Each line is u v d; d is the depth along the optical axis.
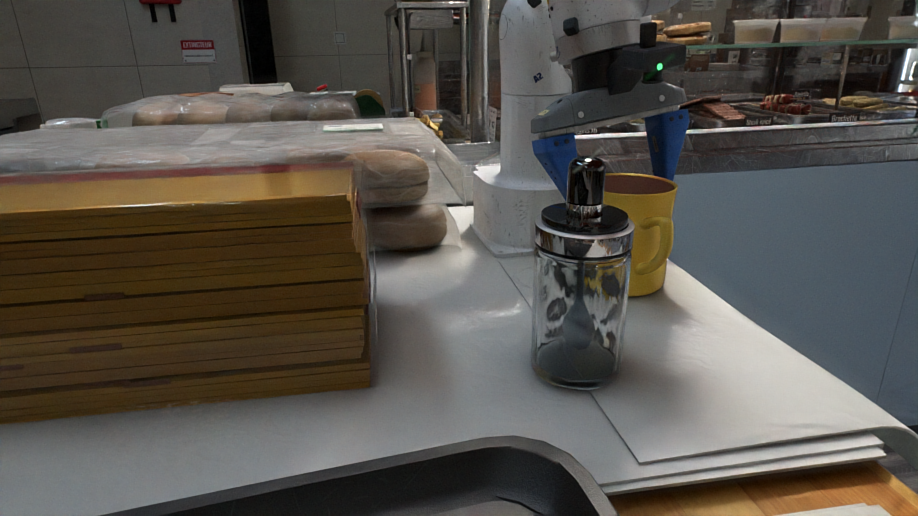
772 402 0.389
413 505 0.295
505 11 0.619
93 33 2.633
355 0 3.900
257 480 0.332
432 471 0.303
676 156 0.559
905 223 1.408
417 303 0.546
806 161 1.304
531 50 0.610
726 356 0.444
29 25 2.582
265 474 0.336
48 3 2.567
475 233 0.736
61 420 0.388
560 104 0.516
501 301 0.548
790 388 0.404
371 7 3.932
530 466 0.307
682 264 1.337
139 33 2.664
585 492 0.281
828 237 1.383
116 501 0.319
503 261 0.641
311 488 0.288
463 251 0.677
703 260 1.344
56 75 2.663
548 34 0.606
